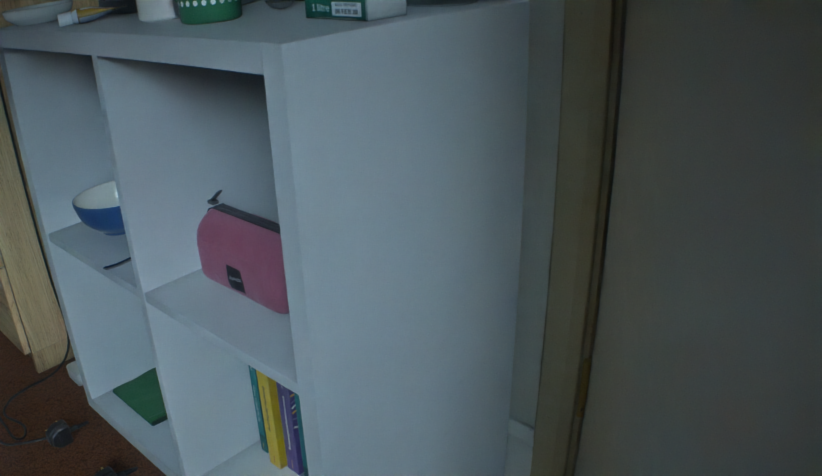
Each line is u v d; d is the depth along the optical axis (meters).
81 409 1.453
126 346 1.454
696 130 0.497
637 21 0.698
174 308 0.970
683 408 0.513
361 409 0.839
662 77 0.598
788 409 0.323
